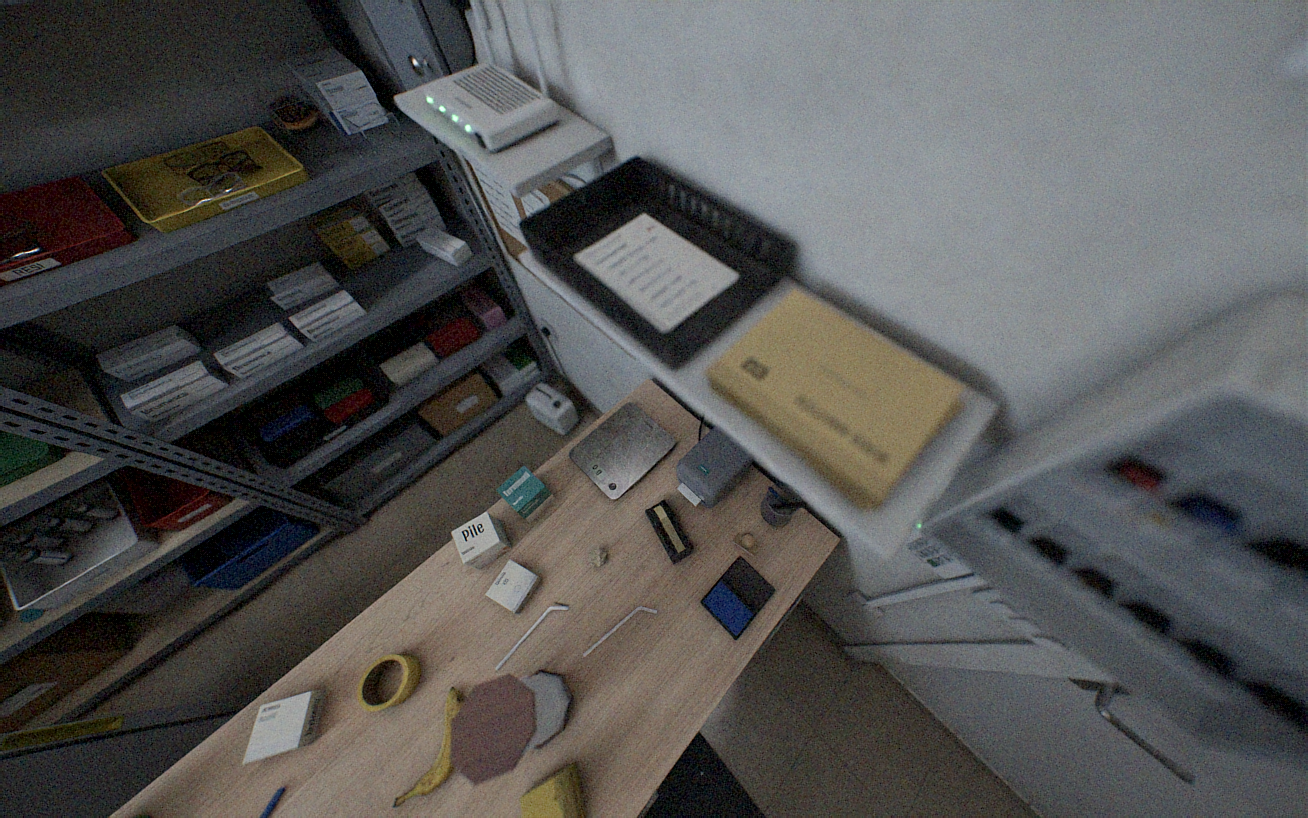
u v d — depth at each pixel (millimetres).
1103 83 329
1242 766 758
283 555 1841
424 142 1272
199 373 1286
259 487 1549
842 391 508
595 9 608
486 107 719
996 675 1128
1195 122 315
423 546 1960
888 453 468
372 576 1902
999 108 373
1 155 1103
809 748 1594
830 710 1647
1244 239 334
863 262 552
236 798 870
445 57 867
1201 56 299
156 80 1164
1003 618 821
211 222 1089
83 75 1103
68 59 1082
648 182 726
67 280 989
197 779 886
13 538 1419
